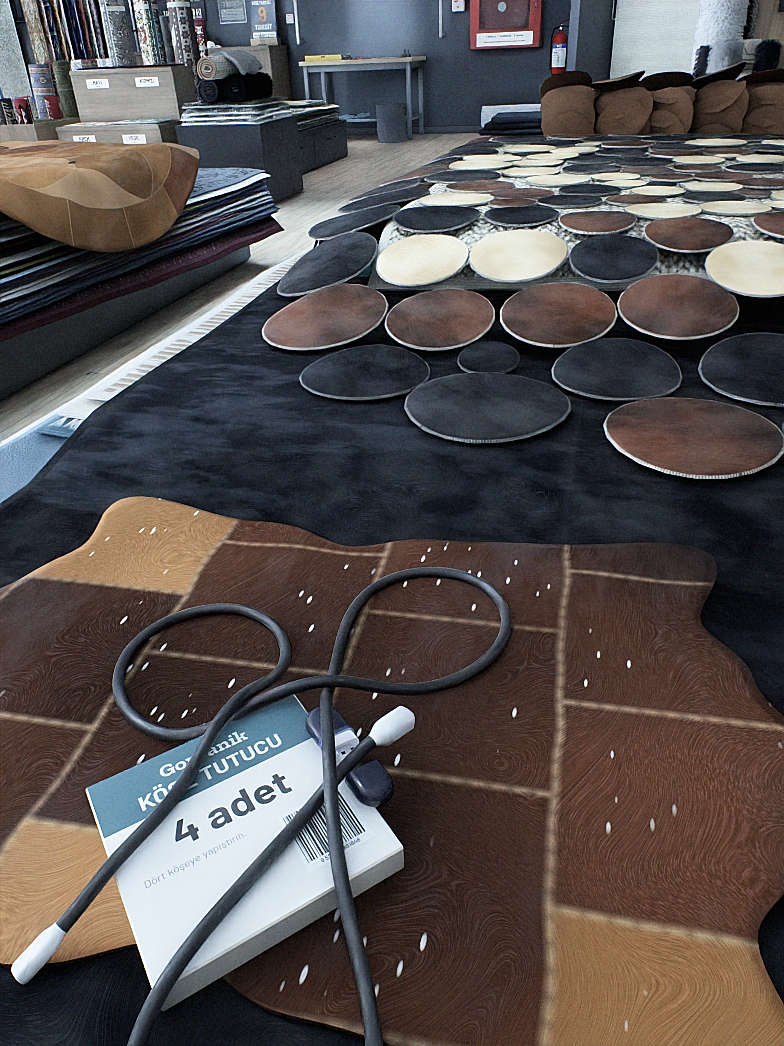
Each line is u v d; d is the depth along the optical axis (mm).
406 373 928
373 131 8637
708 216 1183
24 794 453
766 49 2820
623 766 448
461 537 683
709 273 1032
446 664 526
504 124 4075
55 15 8355
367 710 494
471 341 983
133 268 2527
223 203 3056
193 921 361
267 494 753
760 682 518
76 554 660
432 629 556
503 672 517
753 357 895
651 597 575
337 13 8132
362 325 1035
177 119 4917
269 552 648
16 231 2123
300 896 369
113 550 662
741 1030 330
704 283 1017
